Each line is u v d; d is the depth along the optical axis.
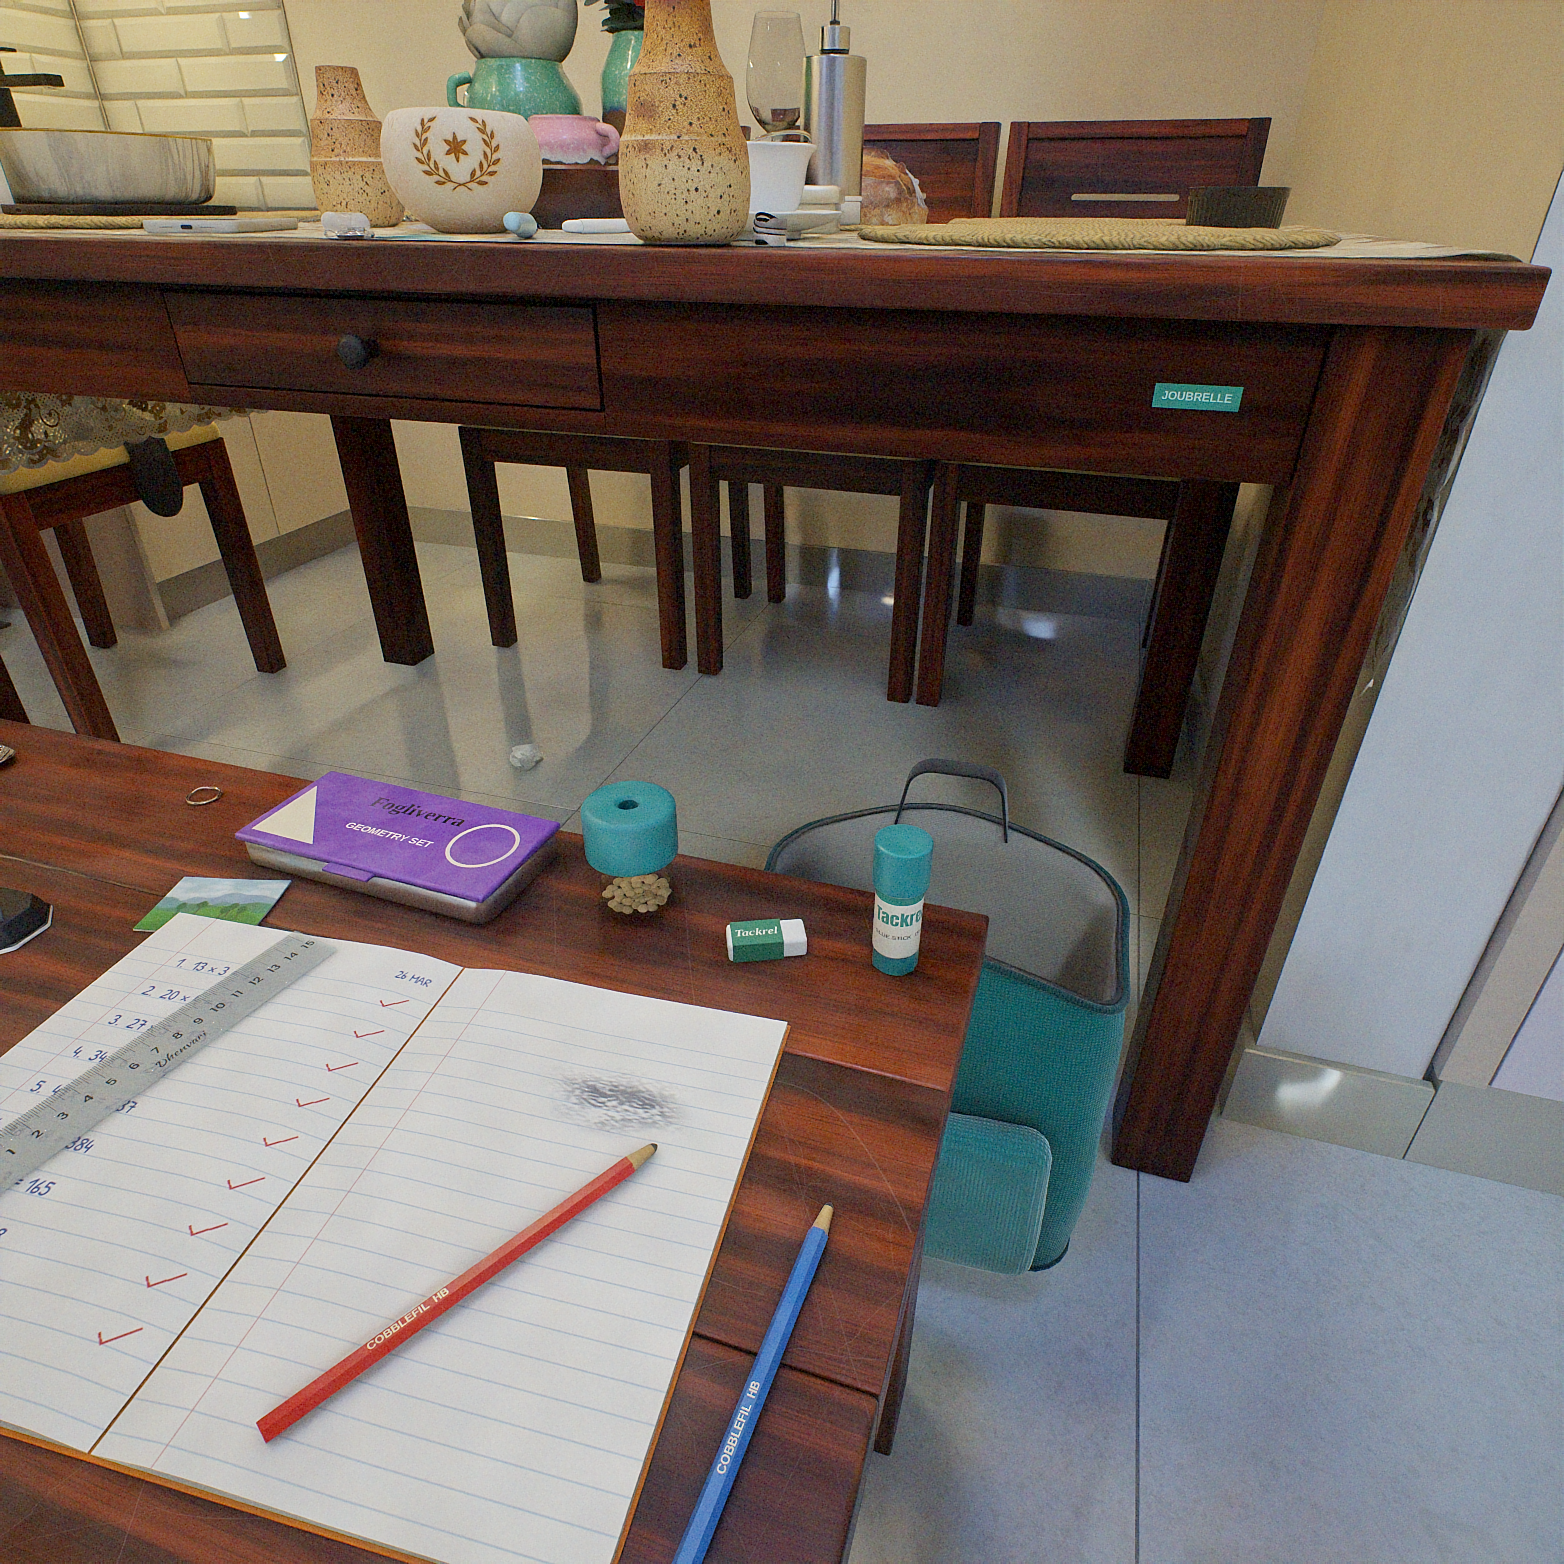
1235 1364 0.762
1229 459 0.606
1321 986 0.874
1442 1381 0.752
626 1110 0.406
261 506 2.201
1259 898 0.738
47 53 2.130
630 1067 0.427
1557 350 0.606
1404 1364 0.763
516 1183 0.376
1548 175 0.583
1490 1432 0.721
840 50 1.012
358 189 0.971
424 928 0.514
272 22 2.051
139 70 2.188
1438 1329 0.787
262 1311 0.332
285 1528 0.282
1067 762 1.581
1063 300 0.567
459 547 2.538
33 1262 0.345
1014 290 0.572
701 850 1.361
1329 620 0.627
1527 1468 0.701
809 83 1.020
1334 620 0.626
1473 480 0.653
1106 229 0.734
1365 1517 0.674
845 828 0.815
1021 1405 0.735
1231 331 0.573
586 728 1.673
